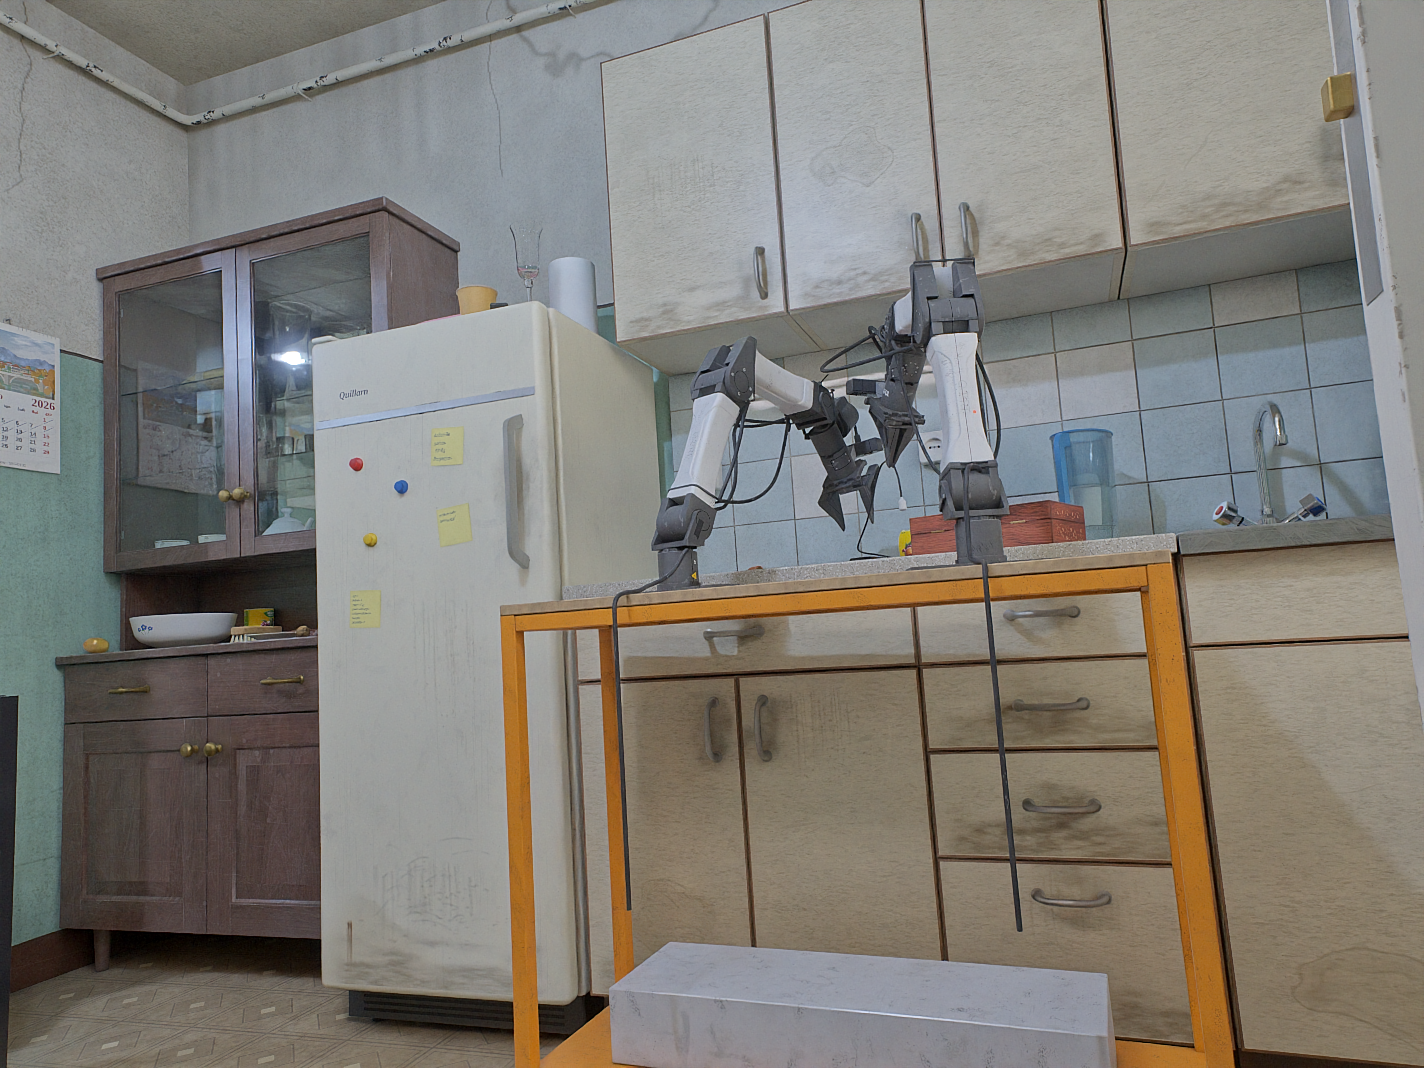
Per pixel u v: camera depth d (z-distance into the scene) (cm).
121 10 270.1
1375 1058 132.2
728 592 126.6
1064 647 149.5
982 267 183.2
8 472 242.5
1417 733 133.1
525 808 137.2
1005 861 150.1
